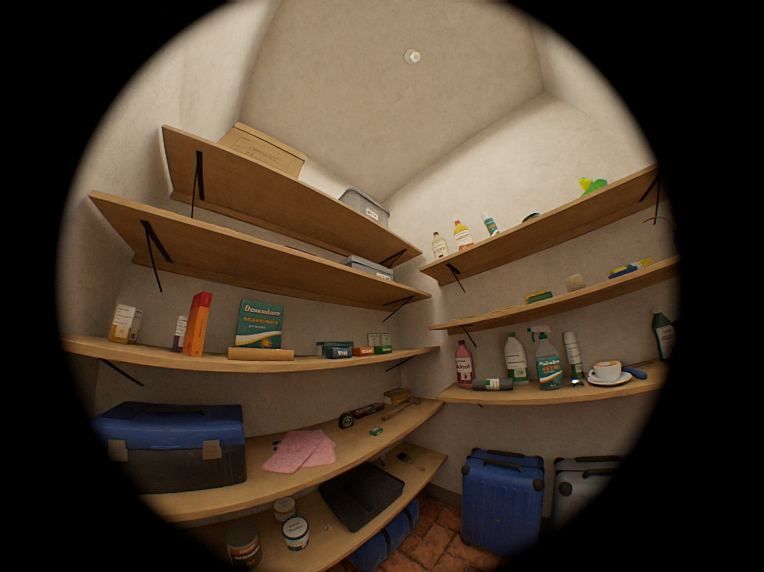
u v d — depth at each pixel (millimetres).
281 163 603
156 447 144
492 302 804
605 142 325
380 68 632
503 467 409
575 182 490
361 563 239
